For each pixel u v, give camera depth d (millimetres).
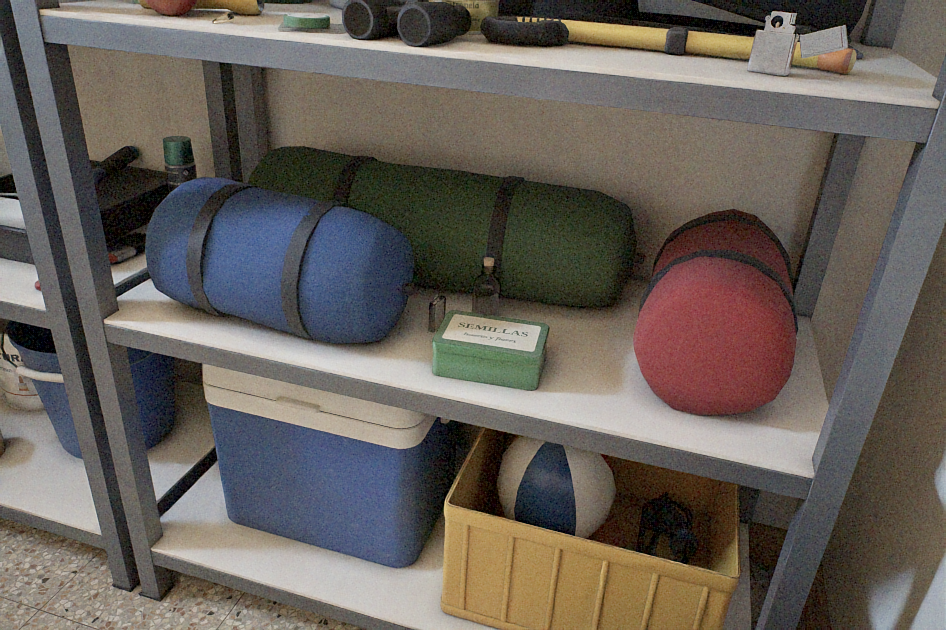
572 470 1132
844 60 709
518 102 1188
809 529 829
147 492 1182
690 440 845
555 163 1214
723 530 1141
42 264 1002
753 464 819
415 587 1175
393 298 956
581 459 1145
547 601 1055
